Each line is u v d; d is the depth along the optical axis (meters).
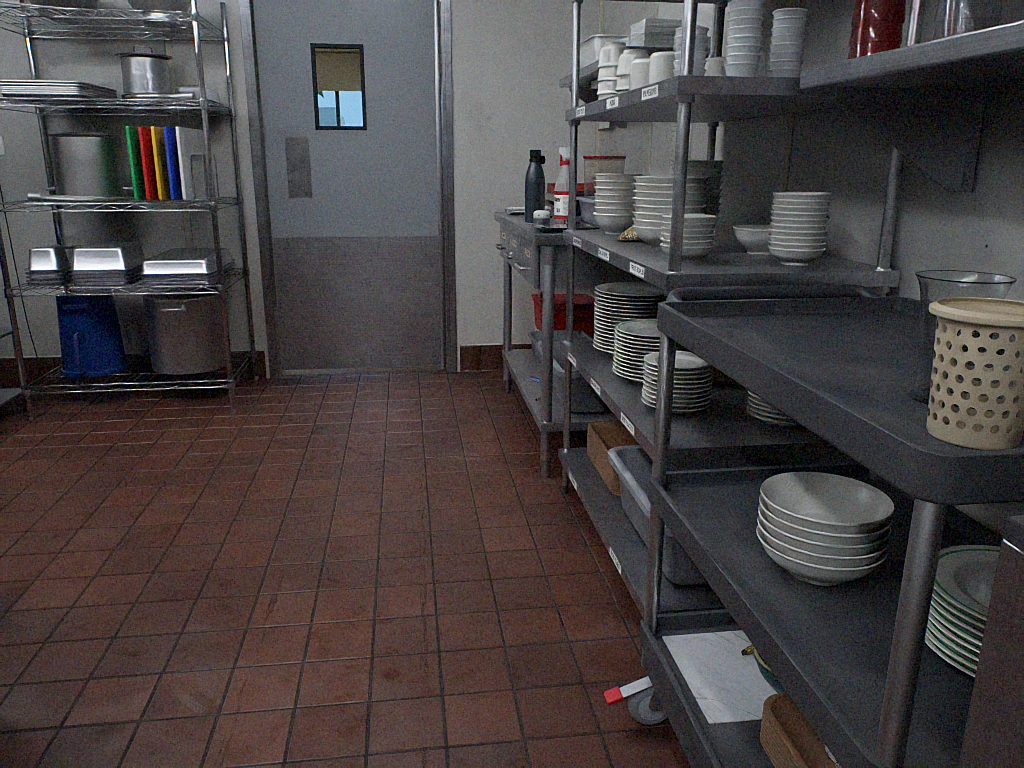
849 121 1.798
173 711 1.658
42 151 3.755
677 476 1.522
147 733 1.594
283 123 3.899
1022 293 1.309
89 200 3.320
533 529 2.482
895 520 1.385
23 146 3.738
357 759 1.527
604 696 1.709
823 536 1.105
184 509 2.617
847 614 1.097
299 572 2.218
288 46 3.808
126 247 3.470
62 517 2.554
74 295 3.385
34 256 3.389
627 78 2.142
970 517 1.334
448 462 3.032
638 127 3.398
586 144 4.088
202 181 3.632
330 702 1.687
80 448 3.165
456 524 2.515
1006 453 0.688
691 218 1.677
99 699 1.694
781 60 1.613
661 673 1.459
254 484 2.820
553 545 2.380
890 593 1.150
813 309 1.465
